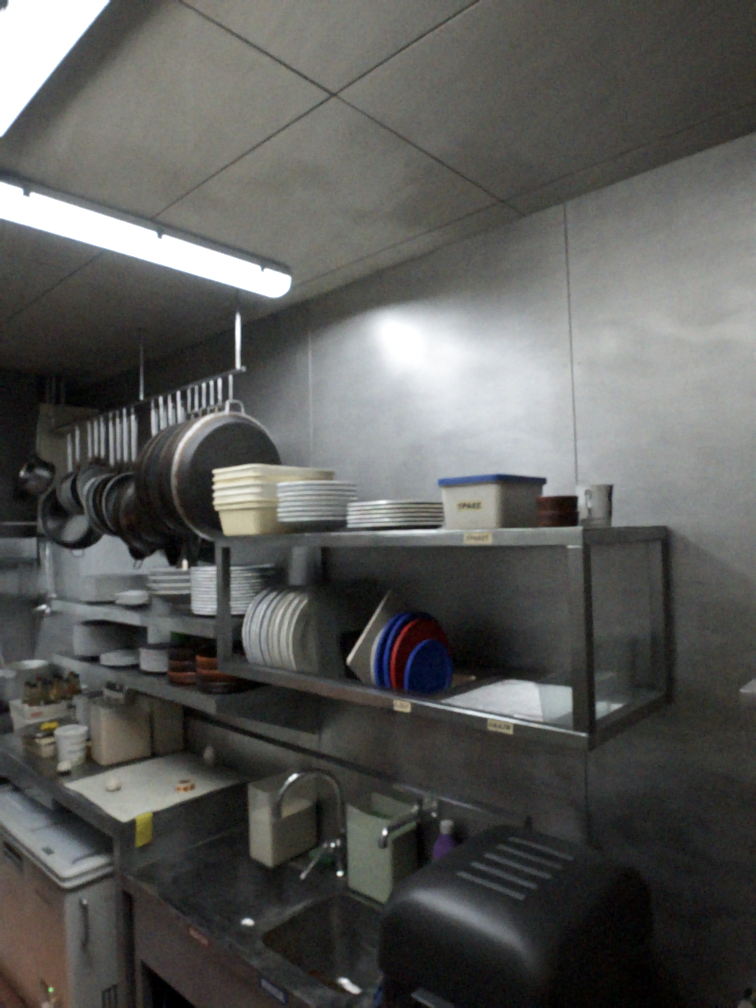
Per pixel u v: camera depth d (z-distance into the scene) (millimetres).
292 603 1966
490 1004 1078
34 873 2348
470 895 1211
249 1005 1654
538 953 1063
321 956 1902
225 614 1988
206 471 2113
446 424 1968
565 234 1712
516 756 1788
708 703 1458
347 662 1680
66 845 2422
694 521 1486
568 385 1702
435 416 1996
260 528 1924
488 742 1850
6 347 2871
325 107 1307
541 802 1734
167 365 3074
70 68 1161
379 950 1252
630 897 1258
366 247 1976
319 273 2166
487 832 1472
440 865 1329
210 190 1615
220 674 2087
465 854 1368
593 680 1214
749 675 1402
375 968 1860
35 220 1567
